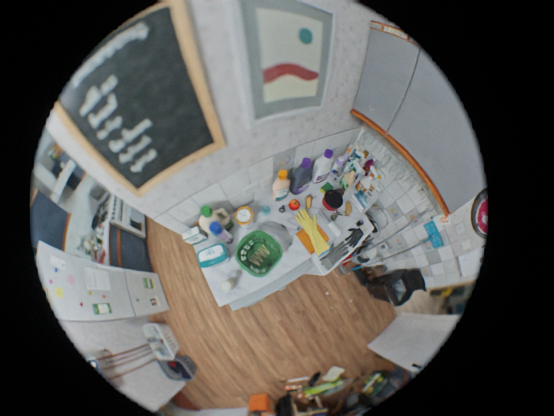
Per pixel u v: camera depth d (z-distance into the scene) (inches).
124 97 5.64
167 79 7.18
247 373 34.34
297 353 39.09
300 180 30.86
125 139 9.07
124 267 40.73
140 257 56.22
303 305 51.37
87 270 17.73
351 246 30.99
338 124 26.36
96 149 6.83
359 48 7.79
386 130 17.34
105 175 9.98
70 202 23.81
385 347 21.63
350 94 18.61
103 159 8.25
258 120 16.78
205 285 59.01
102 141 6.92
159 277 60.87
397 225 32.91
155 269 63.09
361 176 36.93
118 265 37.45
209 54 7.09
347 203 33.02
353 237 31.25
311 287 54.93
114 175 10.70
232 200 31.37
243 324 49.25
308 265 30.43
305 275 57.95
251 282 28.15
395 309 37.62
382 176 28.59
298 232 31.90
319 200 35.86
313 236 30.63
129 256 47.82
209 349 41.97
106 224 39.03
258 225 34.22
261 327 48.08
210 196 26.19
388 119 15.34
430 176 11.36
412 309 32.17
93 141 5.94
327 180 38.67
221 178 24.23
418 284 22.24
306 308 50.47
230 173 24.40
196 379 29.40
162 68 5.86
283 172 27.89
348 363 29.06
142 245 62.95
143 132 10.11
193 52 5.93
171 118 11.04
